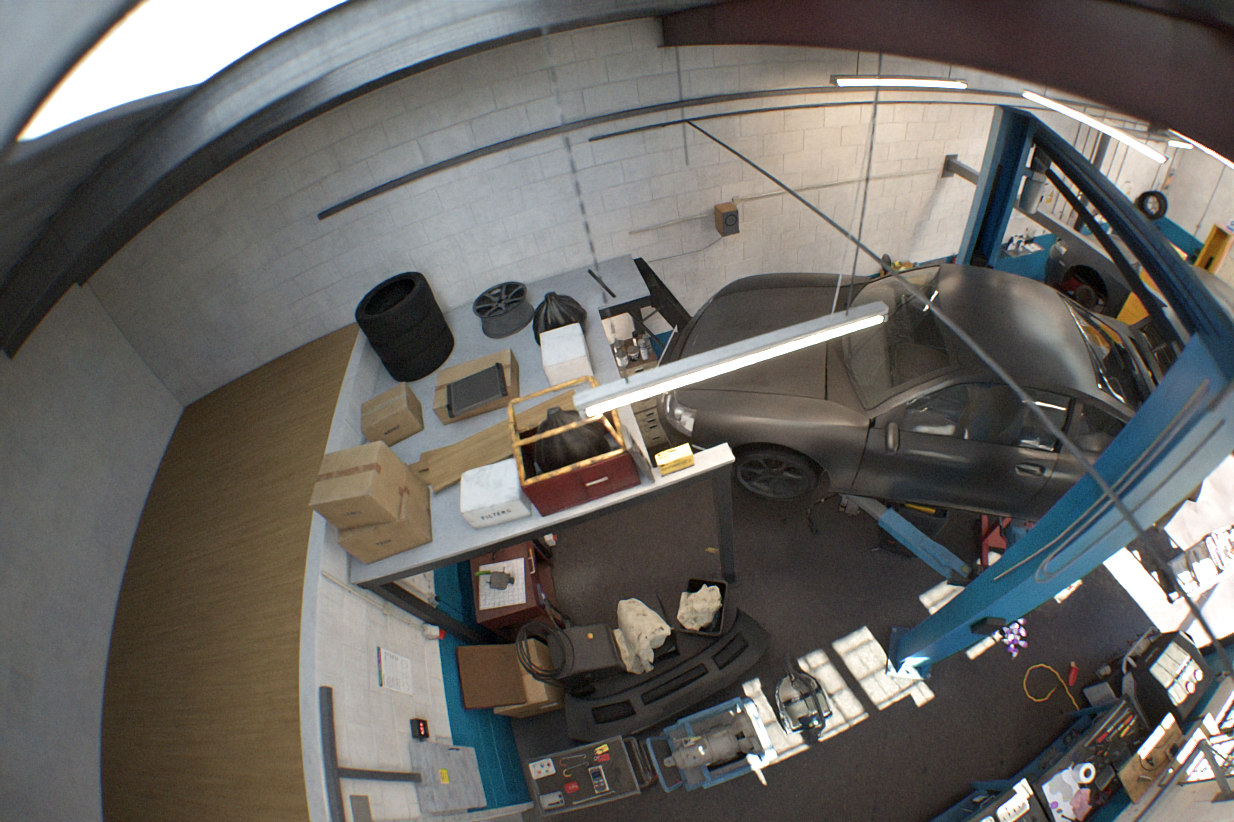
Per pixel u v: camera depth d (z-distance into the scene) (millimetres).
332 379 2972
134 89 312
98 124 285
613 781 2491
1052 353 2246
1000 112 2674
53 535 971
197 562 1833
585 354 2939
